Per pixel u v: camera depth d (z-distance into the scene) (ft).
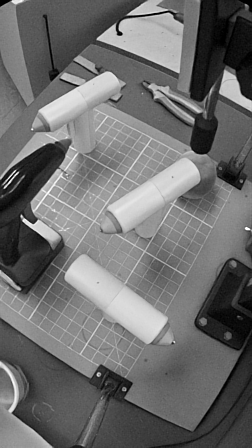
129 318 1.354
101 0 3.417
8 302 1.838
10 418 0.414
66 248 1.950
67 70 2.494
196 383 1.735
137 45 2.616
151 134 2.211
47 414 1.728
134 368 1.754
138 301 1.382
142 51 2.592
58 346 1.776
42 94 2.408
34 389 1.773
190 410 1.683
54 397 1.765
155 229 1.882
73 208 2.028
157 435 1.710
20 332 1.876
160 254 1.959
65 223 1.997
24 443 0.385
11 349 1.841
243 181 2.108
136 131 2.214
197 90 0.570
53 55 3.965
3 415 0.411
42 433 1.683
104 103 2.281
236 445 1.440
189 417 1.669
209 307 1.831
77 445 0.835
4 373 1.761
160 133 2.217
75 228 1.988
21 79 4.689
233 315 1.699
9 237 1.444
